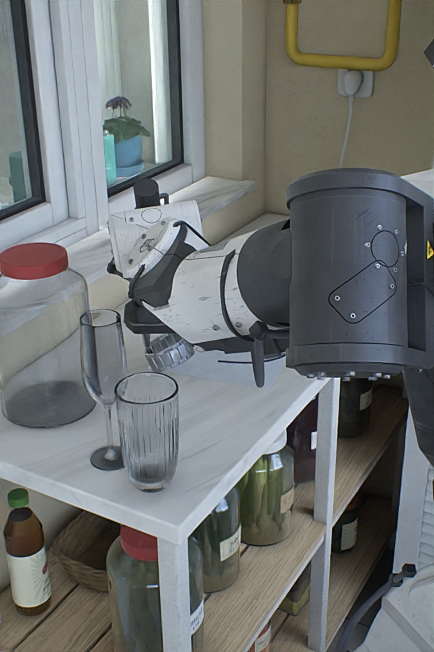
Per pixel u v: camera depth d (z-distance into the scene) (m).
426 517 1.734
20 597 1.429
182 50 1.858
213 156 1.997
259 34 1.911
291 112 1.987
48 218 1.600
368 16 1.813
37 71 1.496
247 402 1.316
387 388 2.113
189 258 0.829
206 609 1.462
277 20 1.917
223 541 1.450
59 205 1.620
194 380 1.379
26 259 1.190
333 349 0.620
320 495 1.637
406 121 1.861
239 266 0.725
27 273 1.169
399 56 1.814
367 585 2.165
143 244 0.905
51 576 1.538
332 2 1.840
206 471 1.158
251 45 1.890
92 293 1.564
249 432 1.242
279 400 1.320
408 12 1.769
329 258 0.632
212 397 1.331
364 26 1.826
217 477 1.146
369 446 1.890
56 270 1.187
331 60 1.814
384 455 2.235
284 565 1.556
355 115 1.913
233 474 1.164
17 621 1.443
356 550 2.090
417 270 0.679
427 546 1.765
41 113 1.528
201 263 0.793
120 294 1.645
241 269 0.722
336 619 1.891
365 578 2.016
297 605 1.895
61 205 1.625
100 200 1.685
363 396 1.879
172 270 0.832
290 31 1.833
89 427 1.260
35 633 1.419
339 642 1.100
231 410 1.296
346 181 0.633
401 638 1.036
